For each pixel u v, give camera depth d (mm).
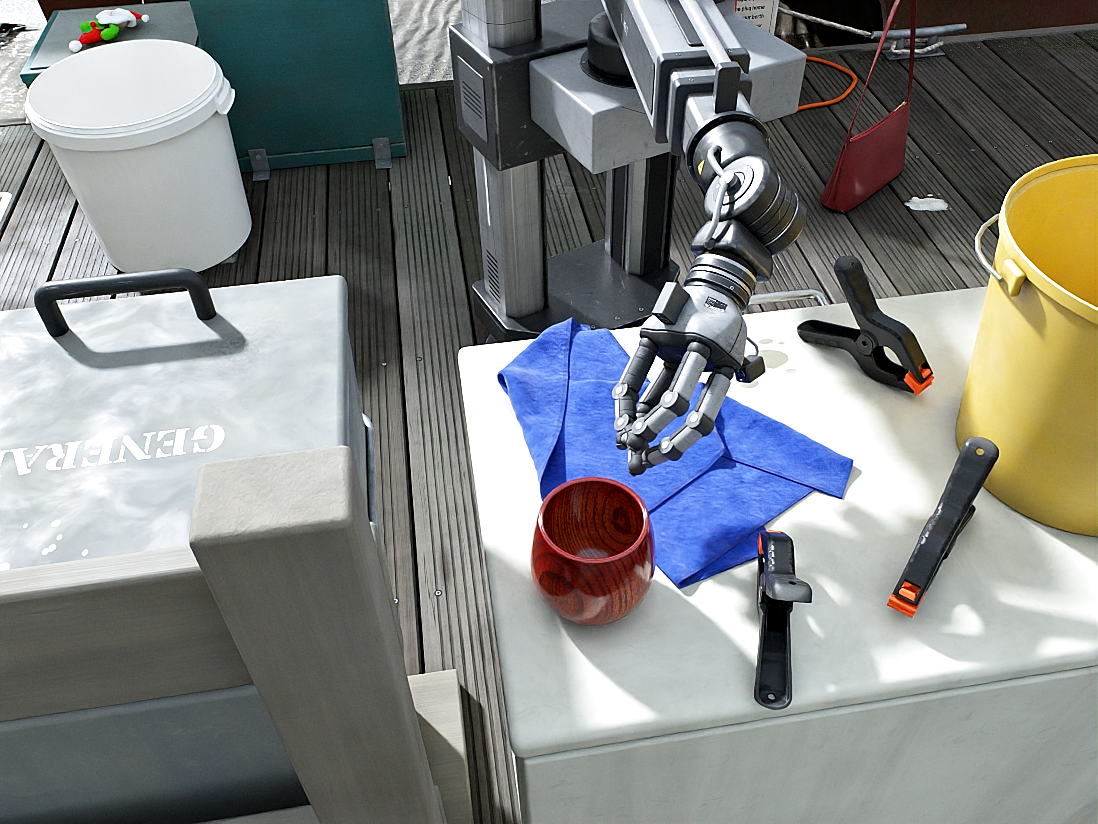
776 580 699
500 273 1639
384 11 2140
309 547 354
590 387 994
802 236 2126
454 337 1897
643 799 835
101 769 614
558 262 1803
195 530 346
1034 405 795
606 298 1722
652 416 786
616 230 1756
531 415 967
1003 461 860
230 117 2254
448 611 1440
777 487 905
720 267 819
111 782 629
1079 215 883
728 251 823
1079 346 727
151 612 433
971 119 2491
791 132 2462
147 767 622
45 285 756
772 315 1092
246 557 353
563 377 1014
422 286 2017
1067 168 852
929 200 2220
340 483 361
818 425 966
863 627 797
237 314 801
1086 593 818
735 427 959
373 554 407
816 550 855
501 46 1342
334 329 785
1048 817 1043
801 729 787
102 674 461
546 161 2376
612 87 1273
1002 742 874
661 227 1719
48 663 448
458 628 1419
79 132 1773
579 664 777
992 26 3914
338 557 361
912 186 2267
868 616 805
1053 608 807
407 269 2061
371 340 1894
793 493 900
